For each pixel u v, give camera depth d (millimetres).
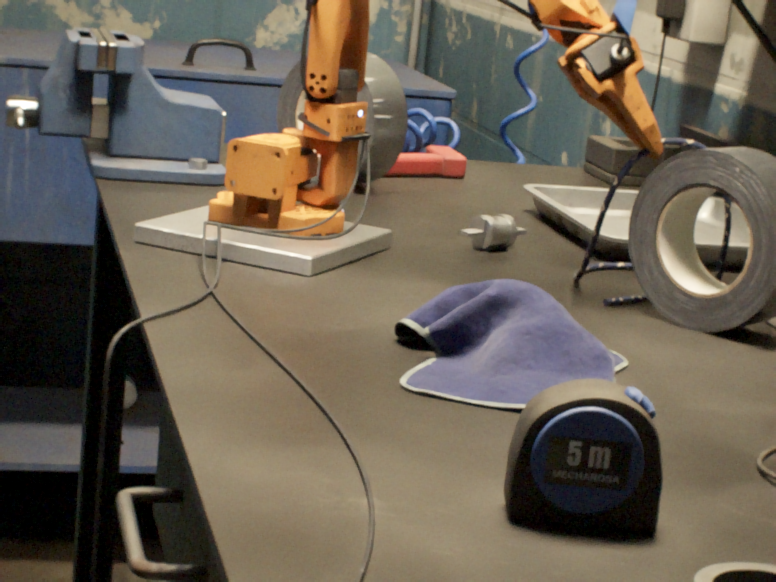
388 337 1134
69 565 2933
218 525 772
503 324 1079
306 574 727
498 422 973
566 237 1555
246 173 1342
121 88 1621
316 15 1335
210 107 1646
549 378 1028
